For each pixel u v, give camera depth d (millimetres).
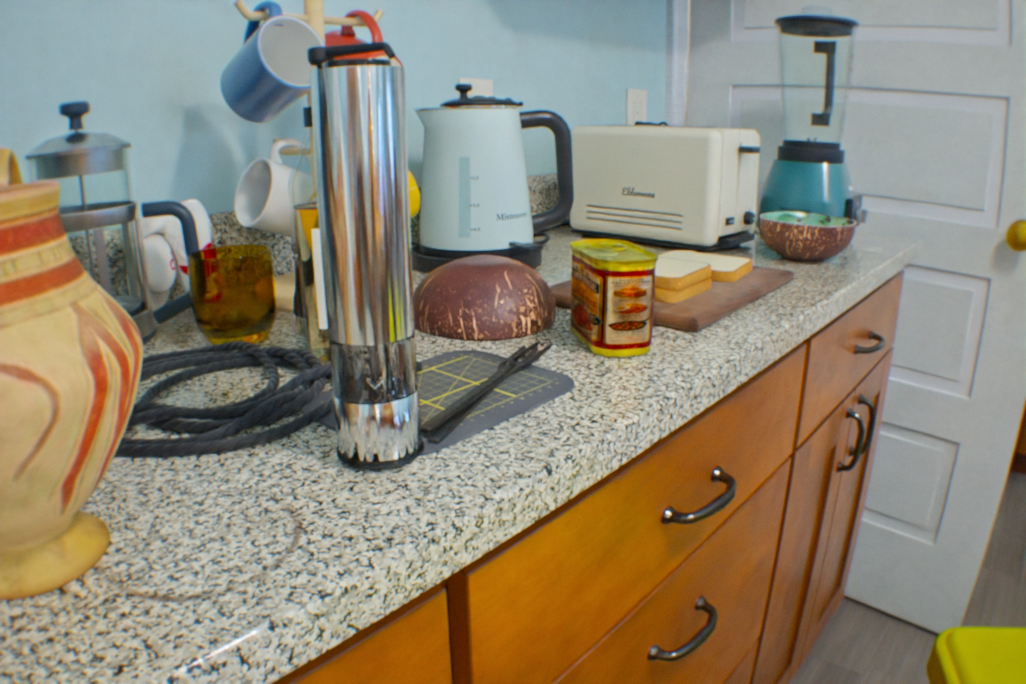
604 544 527
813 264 980
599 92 1402
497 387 526
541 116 925
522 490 392
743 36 1521
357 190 355
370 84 340
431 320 658
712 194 1005
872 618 1558
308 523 352
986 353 1282
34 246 257
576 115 1360
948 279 1319
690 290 731
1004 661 804
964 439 1350
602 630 558
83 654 250
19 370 236
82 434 265
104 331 278
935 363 1372
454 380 541
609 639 572
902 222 1357
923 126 1278
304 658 294
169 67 763
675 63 1563
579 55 1330
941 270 1326
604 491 509
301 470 408
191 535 339
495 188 890
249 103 685
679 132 1013
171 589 296
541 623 482
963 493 1370
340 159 351
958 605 1413
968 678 789
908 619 1514
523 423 470
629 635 601
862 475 1326
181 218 635
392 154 358
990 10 1112
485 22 1128
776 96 1503
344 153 349
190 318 736
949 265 1304
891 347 1288
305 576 309
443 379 543
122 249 756
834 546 1237
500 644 449
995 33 1123
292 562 320
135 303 652
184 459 419
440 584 425
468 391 519
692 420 612
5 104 632
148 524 347
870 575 1573
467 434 448
